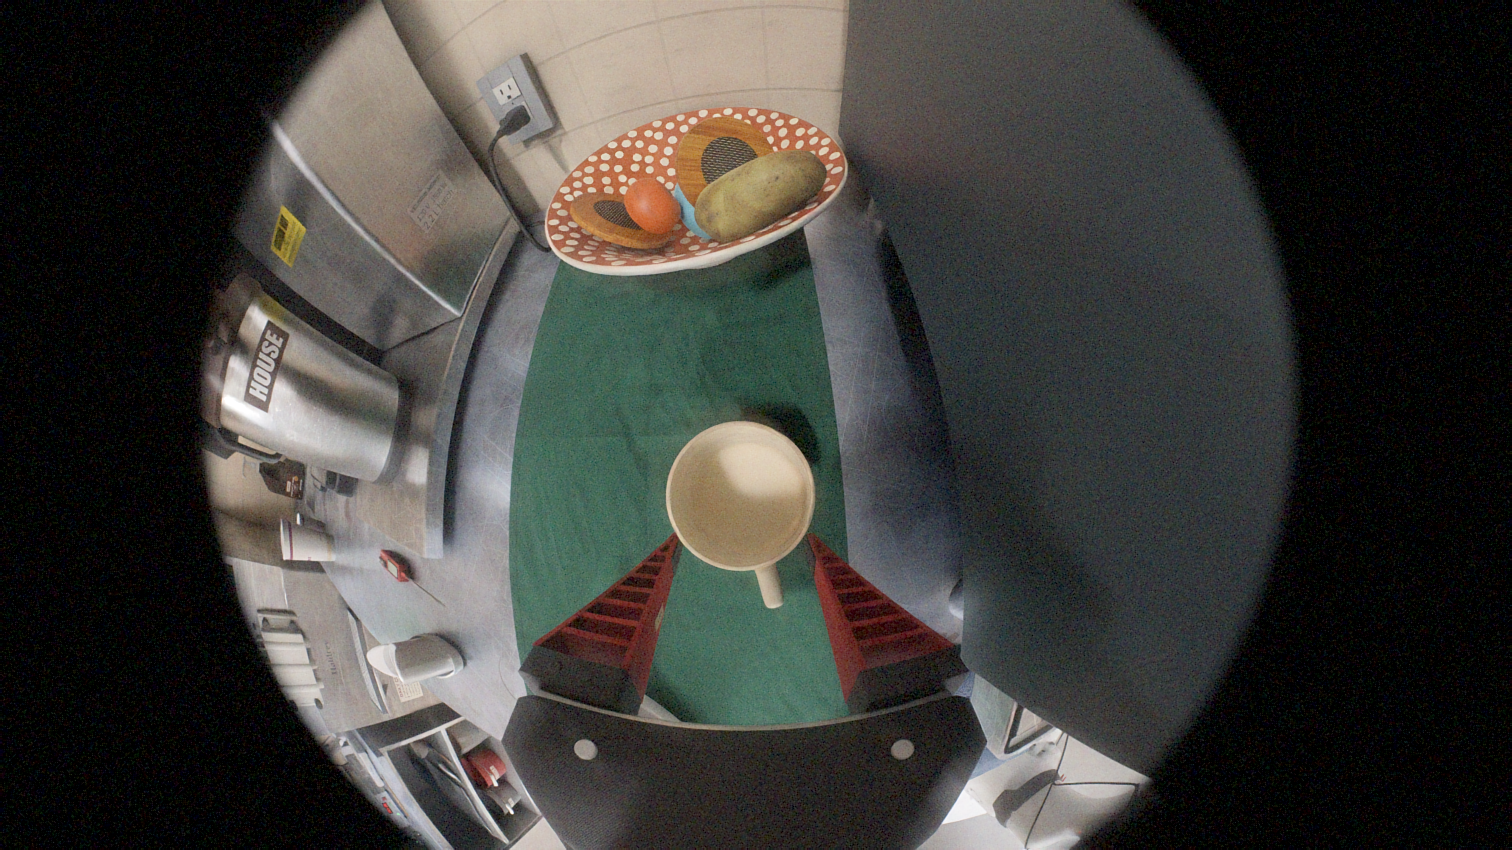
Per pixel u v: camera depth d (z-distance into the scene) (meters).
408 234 0.156
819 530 0.209
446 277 0.223
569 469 0.235
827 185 0.202
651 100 0.252
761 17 0.161
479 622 0.186
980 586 0.108
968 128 0.083
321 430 0.097
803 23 0.166
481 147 0.232
